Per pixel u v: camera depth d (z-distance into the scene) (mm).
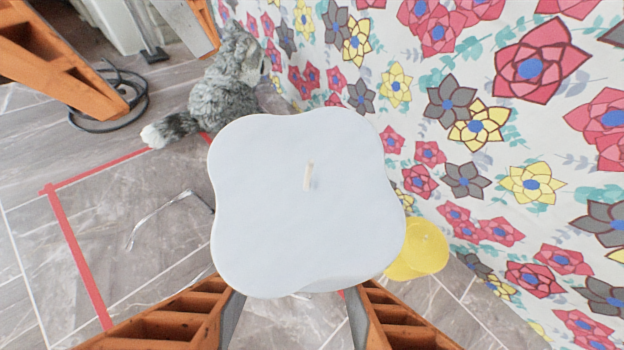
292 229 69
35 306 338
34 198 415
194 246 414
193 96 495
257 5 531
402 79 362
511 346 408
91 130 499
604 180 250
